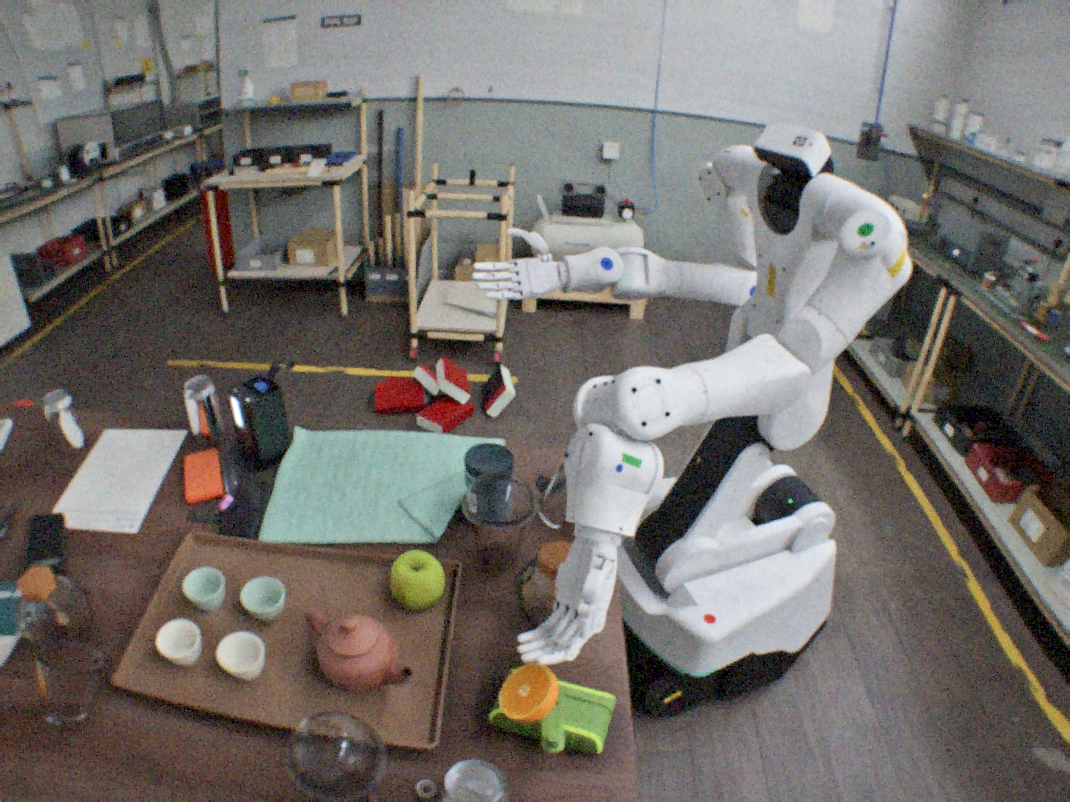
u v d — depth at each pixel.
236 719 0.644
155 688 0.656
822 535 1.465
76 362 2.753
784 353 0.890
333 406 2.568
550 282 1.246
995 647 1.583
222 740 0.620
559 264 1.252
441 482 1.059
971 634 1.636
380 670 0.687
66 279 3.750
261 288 3.598
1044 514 1.689
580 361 3.011
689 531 1.360
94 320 3.179
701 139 3.269
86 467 1.009
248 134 3.203
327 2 2.857
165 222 4.865
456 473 1.089
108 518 0.907
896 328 3.366
